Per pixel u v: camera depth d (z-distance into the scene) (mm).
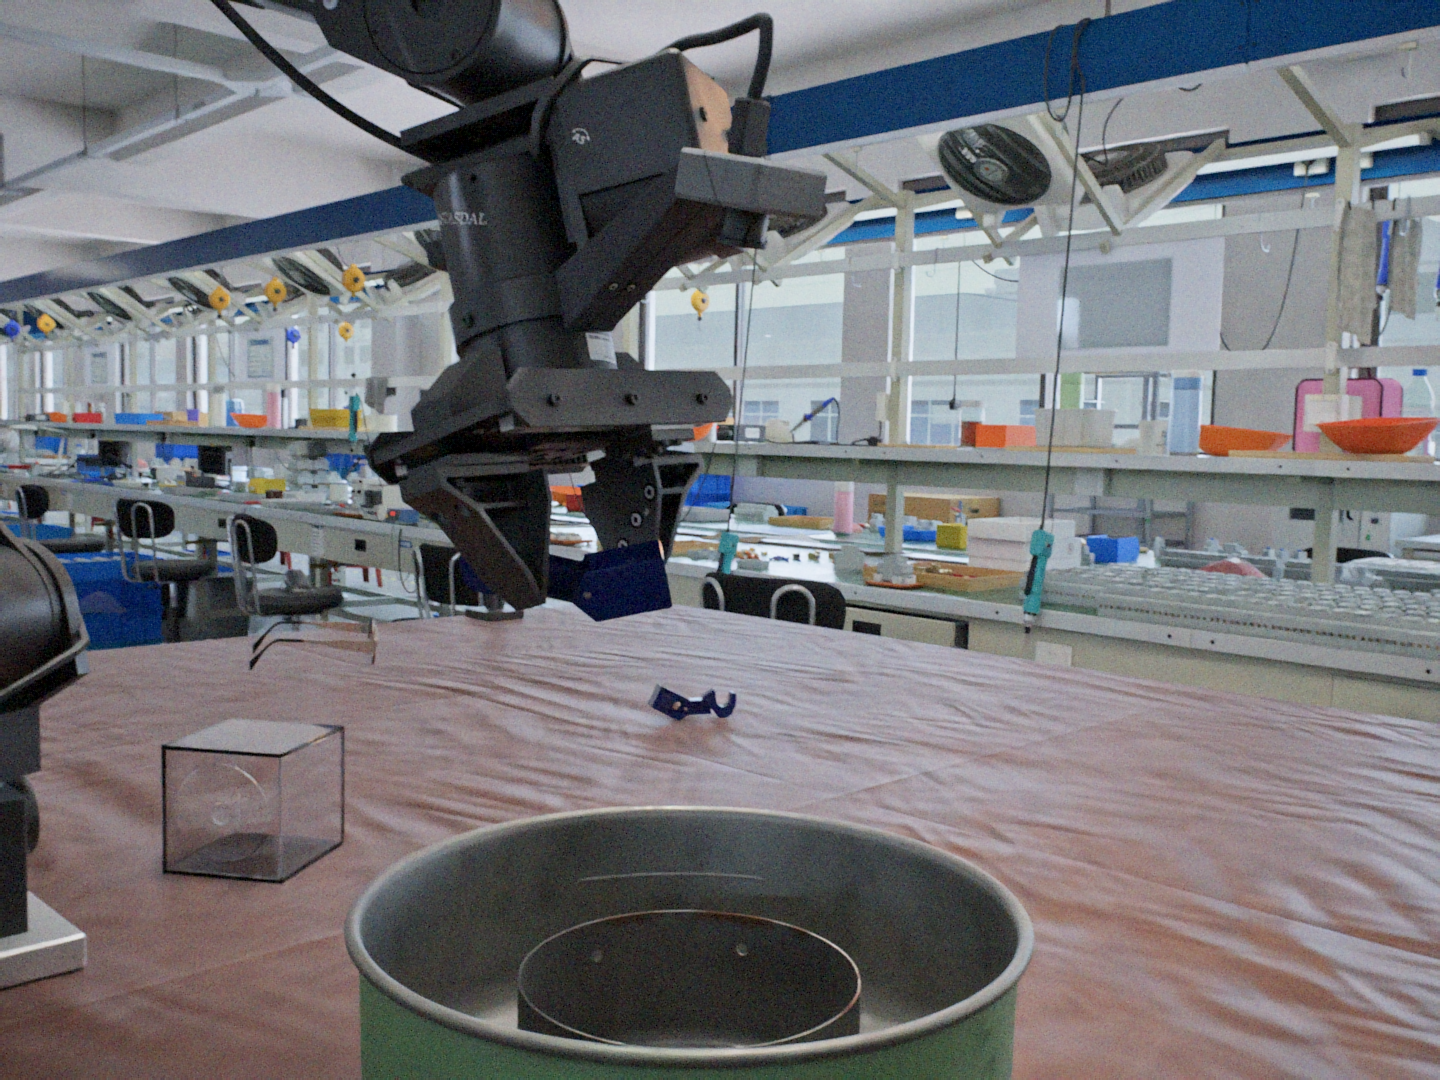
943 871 559
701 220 454
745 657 1568
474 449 500
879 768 1055
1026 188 3408
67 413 9767
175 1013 588
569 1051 377
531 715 1220
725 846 620
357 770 1010
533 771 1020
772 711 1264
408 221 4926
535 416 444
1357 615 2420
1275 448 3332
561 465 530
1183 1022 603
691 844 621
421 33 485
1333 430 2879
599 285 467
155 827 856
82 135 10488
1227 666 2578
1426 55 6017
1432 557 5408
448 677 1397
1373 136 3116
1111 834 892
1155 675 2691
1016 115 2977
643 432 491
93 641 5988
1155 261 3399
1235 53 2601
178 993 608
